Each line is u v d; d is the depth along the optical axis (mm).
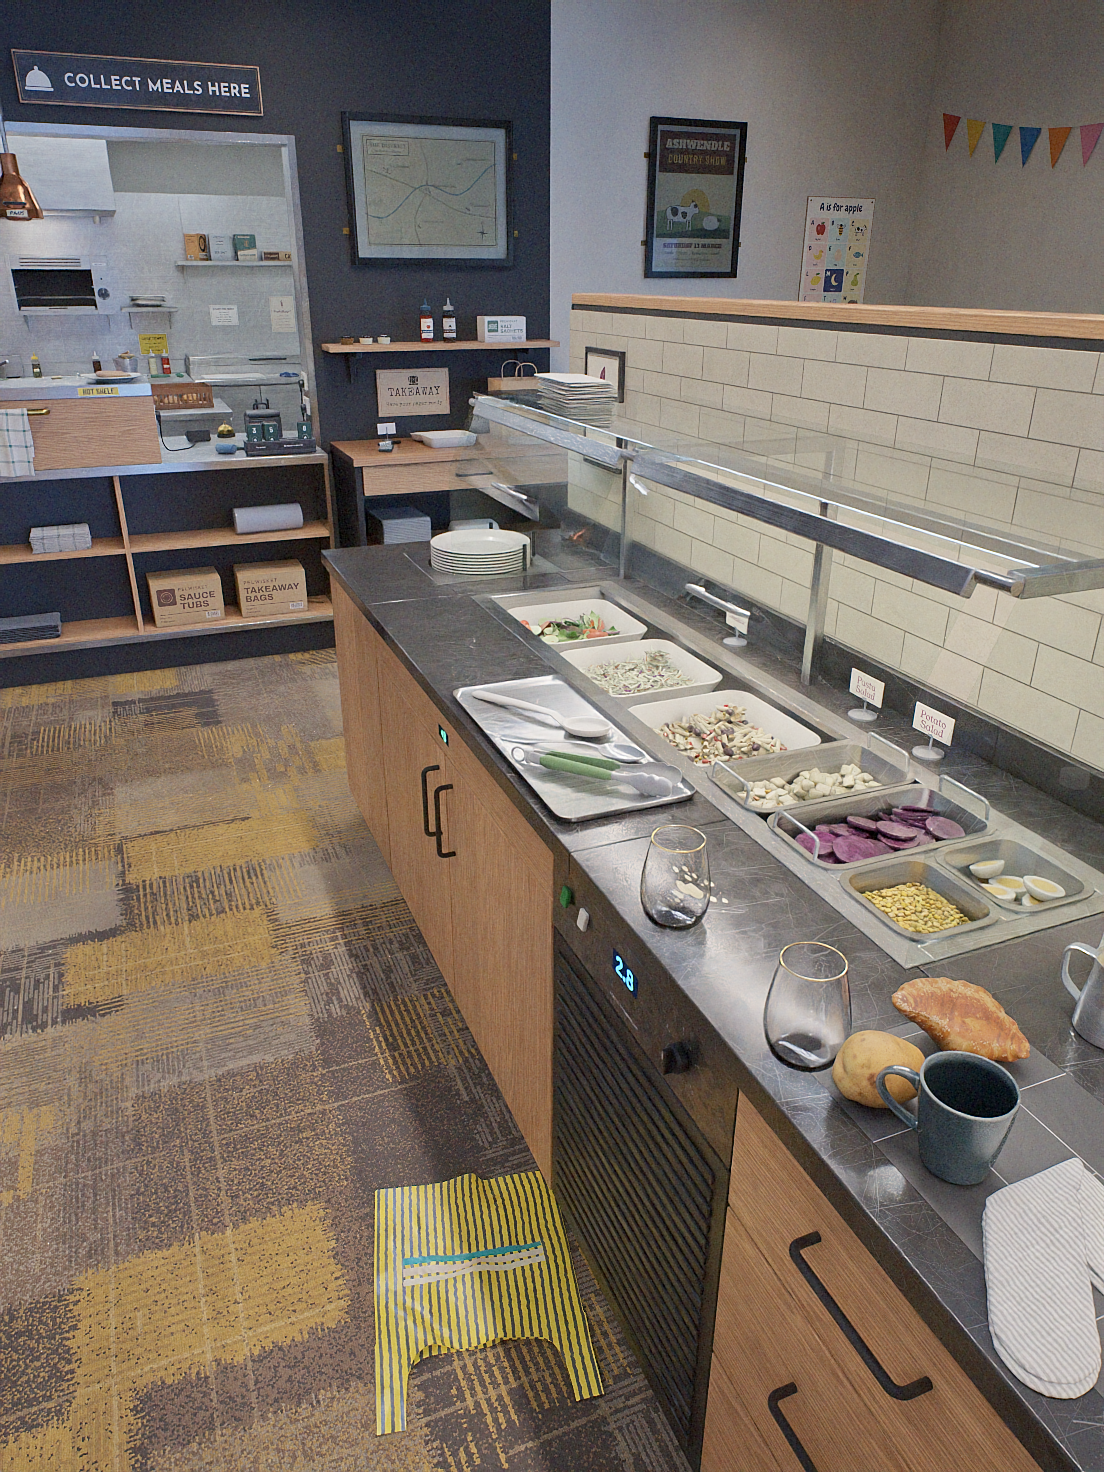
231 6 4081
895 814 1597
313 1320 1775
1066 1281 833
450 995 2573
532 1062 1869
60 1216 1968
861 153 5324
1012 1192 901
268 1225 1951
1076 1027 1120
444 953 2410
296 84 4265
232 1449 1580
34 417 4066
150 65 4039
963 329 1675
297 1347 1730
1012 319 1582
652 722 2029
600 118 4771
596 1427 1612
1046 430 1548
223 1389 1665
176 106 4121
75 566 4581
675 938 1277
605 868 1426
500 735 1825
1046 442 1552
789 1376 1127
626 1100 1453
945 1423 875
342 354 4738
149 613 4778
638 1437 1598
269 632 4802
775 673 2123
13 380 4250
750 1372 1217
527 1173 2059
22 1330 1756
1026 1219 882
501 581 2748
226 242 8009
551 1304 1793
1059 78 4652
